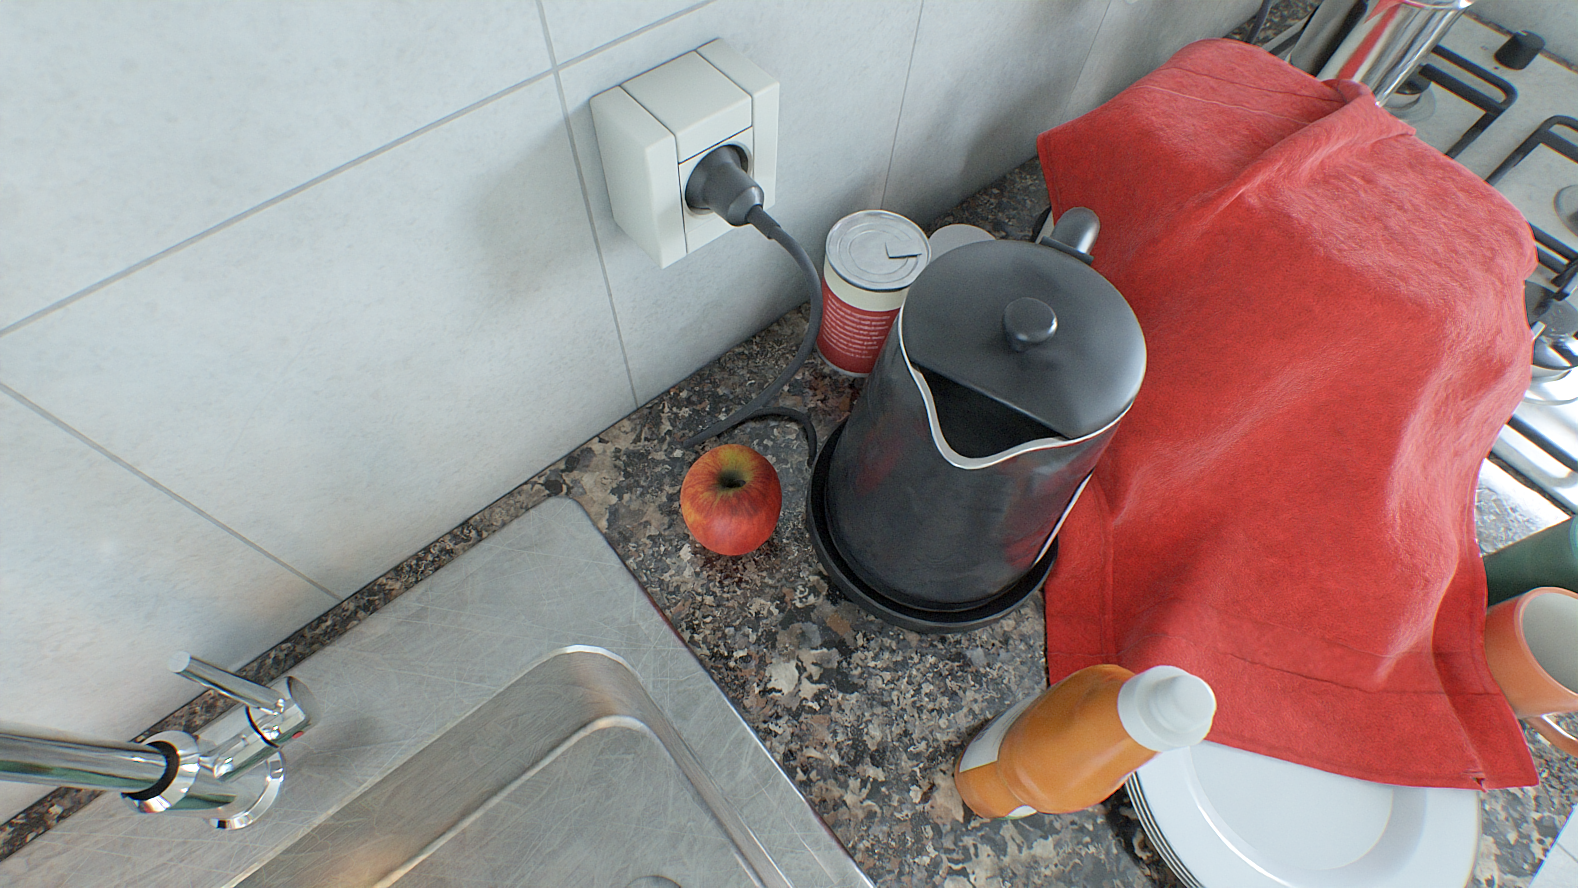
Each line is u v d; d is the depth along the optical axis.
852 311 0.533
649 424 0.576
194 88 0.243
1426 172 0.450
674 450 0.565
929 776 0.459
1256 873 0.409
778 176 0.490
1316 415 0.454
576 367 0.495
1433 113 0.770
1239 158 0.451
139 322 0.285
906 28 0.465
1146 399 0.465
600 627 0.498
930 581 0.454
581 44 0.327
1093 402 0.331
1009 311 0.328
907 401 0.360
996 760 0.388
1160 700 0.272
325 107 0.275
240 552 0.409
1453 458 0.463
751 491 0.480
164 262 0.275
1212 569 0.481
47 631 0.358
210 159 0.261
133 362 0.294
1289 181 0.441
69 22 0.210
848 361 0.585
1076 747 0.315
